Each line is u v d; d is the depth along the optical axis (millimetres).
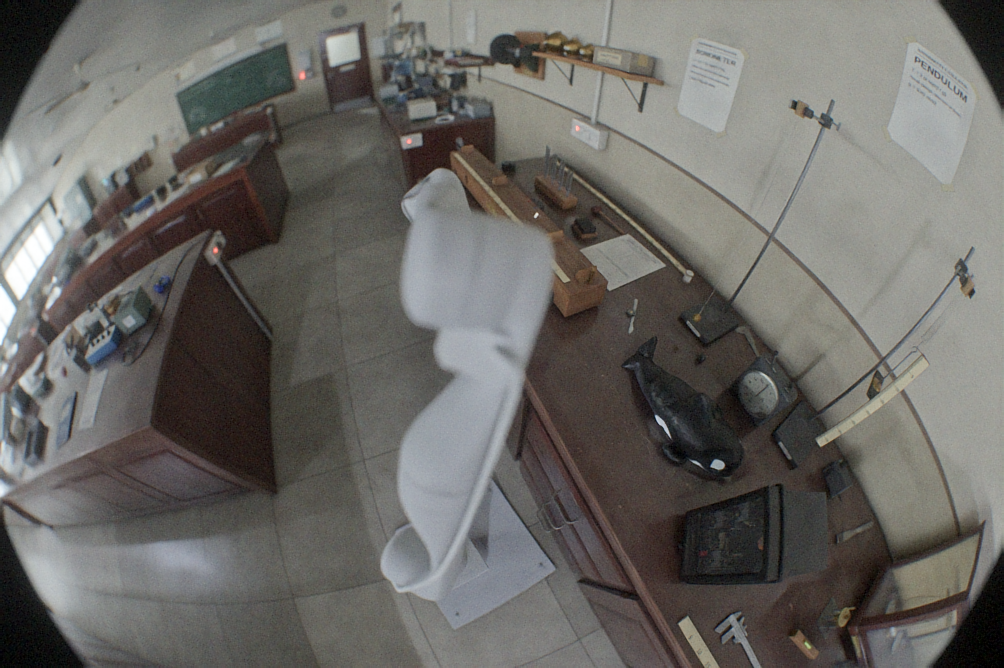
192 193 1774
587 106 1275
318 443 1489
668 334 885
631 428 708
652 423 714
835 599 335
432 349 1896
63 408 462
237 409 1221
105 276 1505
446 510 279
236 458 1062
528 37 1360
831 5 202
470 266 202
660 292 994
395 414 1628
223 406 1105
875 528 417
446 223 201
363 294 2170
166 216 1721
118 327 767
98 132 2148
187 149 3520
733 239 886
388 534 1241
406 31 2863
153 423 606
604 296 972
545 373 799
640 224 1247
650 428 706
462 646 934
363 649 867
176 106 3547
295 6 3519
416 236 211
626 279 1021
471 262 202
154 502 874
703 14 561
